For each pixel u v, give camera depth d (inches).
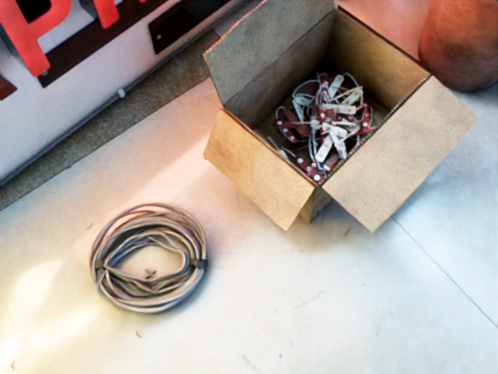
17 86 36.97
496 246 40.48
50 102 40.33
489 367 37.12
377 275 39.68
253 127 43.96
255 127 44.32
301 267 39.95
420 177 36.03
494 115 44.89
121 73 43.92
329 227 41.16
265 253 40.39
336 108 42.45
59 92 40.29
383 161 36.03
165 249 40.56
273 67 39.75
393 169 35.94
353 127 42.18
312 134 41.92
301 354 37.54
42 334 38.18
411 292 39.17
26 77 37.00
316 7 39.47
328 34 43.24
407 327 38.21
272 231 41.06
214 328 38.27
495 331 38.06
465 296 39.04
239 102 39.23
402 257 40.20
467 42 40.33
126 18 39.77
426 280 39.51
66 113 42.45
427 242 40.64
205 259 39.19
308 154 43.47
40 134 41.95
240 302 38.97
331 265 40.00
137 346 37.82
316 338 37.95
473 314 38.53
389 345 37.73
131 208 40.20
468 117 37.77
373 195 35.35
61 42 37.11
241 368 37.20
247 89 38.85
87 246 40.69
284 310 38.73
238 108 39.76
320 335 38.03
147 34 42.94
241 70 37.28
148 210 41.38
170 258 40.29
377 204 35.23
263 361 37.37
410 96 38.32
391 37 48.08
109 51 41.14
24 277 39.80
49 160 43.54
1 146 39.80
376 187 35.51
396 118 37.07
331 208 41.76
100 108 44.57
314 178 41.51
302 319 38.47
